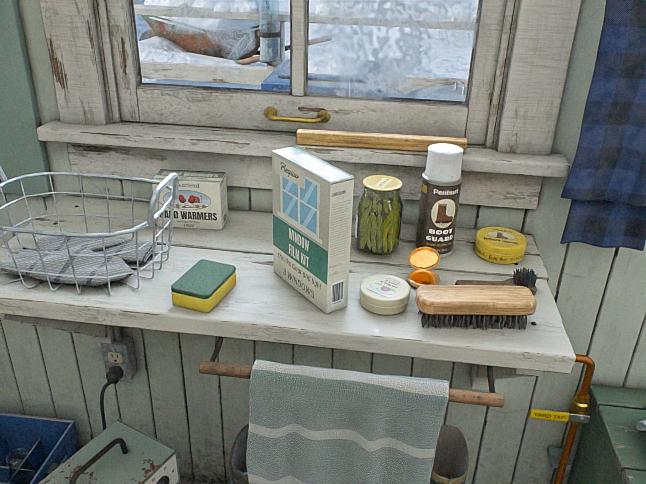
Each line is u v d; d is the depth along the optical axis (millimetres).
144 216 1173
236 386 1429
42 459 1568
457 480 1166
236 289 946
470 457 1428
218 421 1488
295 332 862
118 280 956
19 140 1192
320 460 884
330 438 870
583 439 1325
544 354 822
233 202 1210
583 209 1036
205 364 849
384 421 839
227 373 844
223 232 1120
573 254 1159
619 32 876
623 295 1184
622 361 1251
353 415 851
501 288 881
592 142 951
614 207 1022
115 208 1203
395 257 1051
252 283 964
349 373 827
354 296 937
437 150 984
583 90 1022
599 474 1216
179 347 1401
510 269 1023
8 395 1550
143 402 1495
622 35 876
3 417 1531
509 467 1424
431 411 810
